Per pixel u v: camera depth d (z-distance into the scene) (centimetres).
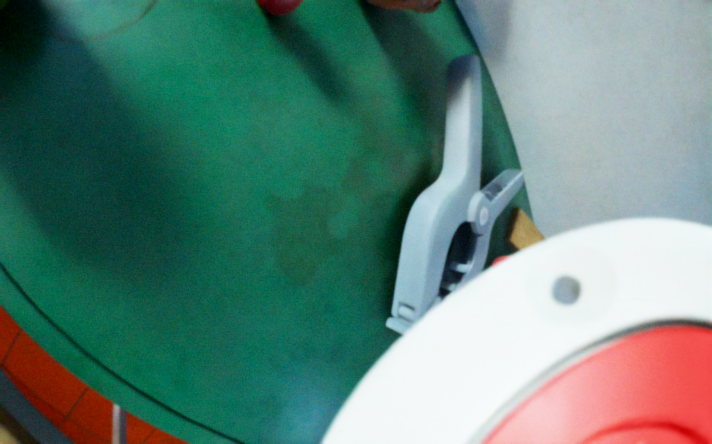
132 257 10.1
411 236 17.8
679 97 13.0
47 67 6.7
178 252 11.4
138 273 10.3
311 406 16.1
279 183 14.3
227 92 12.3
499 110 29.9
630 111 18.8
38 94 6.7
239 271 13.2
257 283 13.8
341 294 17.1
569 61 20.9
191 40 10.9
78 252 8.6
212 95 11.9
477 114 18.8
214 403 12.3
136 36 9.2
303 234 15.3
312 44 14.8
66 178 8.1
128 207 10.0
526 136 31.1
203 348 12.1
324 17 15.1
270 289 14.3
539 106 27.1
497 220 29.9
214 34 11.5
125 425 44.4
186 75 11.0
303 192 15.1
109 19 8.2
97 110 8.7
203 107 11.7
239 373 13.2
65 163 8.0
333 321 16.8
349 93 16.6
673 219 20.0
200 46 11.2
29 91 6.3
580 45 18.8
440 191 17.9
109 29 8.3
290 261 14.9
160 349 10.8
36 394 47.4
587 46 18.3
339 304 17.0
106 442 62.5
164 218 11.0
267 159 13.8
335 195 16.4
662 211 21.1
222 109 12.3
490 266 29.6
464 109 18.6
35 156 7.0
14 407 5.7
